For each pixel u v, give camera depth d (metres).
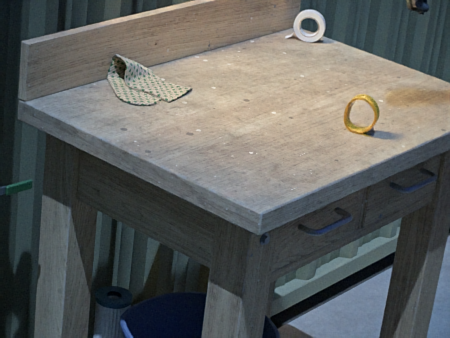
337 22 3.103
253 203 1.926
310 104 2.317
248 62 2.479
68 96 2.223
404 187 2.285
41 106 2.170
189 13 2.430
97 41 2.265
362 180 2.094
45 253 2.321
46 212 2.292
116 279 2.795
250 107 2.271
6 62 2.327
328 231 2.112
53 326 2.357
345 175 2.055
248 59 2.495
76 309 2.358
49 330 2.368
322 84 2.417
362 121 2.272
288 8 2.667
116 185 2.181
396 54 3.382
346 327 3.355
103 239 2.679
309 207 1.997
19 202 2.482
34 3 2.324
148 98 2.242
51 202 2.276
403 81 2.484
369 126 2.211
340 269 3.478
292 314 3.408
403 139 2.219
